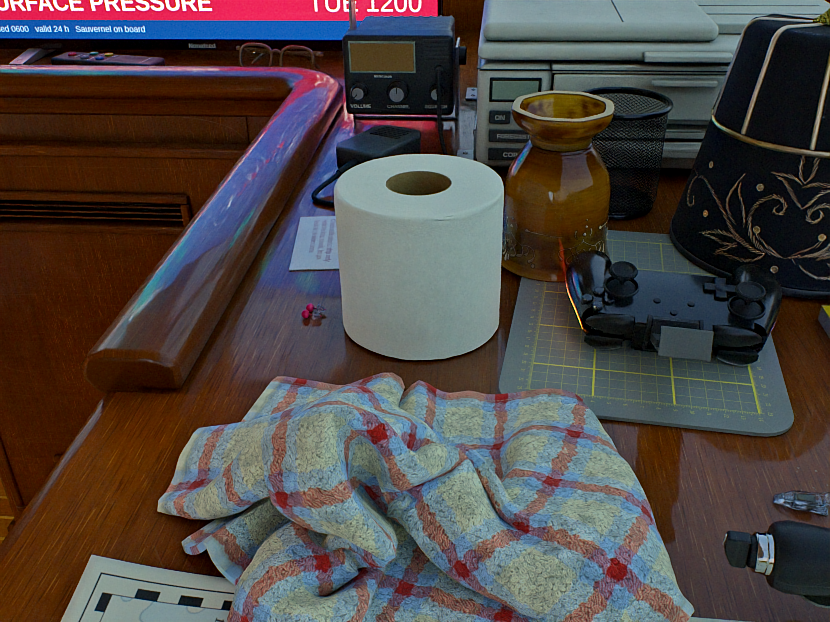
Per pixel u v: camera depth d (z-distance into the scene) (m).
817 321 0.612
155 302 0.592
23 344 1.357
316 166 0.898
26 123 1.186
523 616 0.388
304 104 0.989
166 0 1.268
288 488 0.378
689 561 0.420
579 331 0.601
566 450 0.453
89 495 0.468
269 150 0.856
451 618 0.387
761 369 0.556
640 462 0.484
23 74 1.137
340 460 0.378
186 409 0.535
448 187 0.562
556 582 0.372
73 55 1.256
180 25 1.285
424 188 0.595
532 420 0.490
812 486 0.464
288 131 0.906
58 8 1.289
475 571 0.385
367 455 0.403
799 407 0.525
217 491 0.418
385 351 0.578
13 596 0.408
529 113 0.621
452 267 0.543
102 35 1.304
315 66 1.221
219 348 0.595
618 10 0.845
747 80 0.625
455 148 0.939
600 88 0.781
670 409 0.521
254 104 1.133
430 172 0.588
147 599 0.401
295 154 0.856
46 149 1.173
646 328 0.546
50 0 1.284
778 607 0.395
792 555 0.363
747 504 0.453
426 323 0.560
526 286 0.659
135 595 0.402
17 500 1.534
